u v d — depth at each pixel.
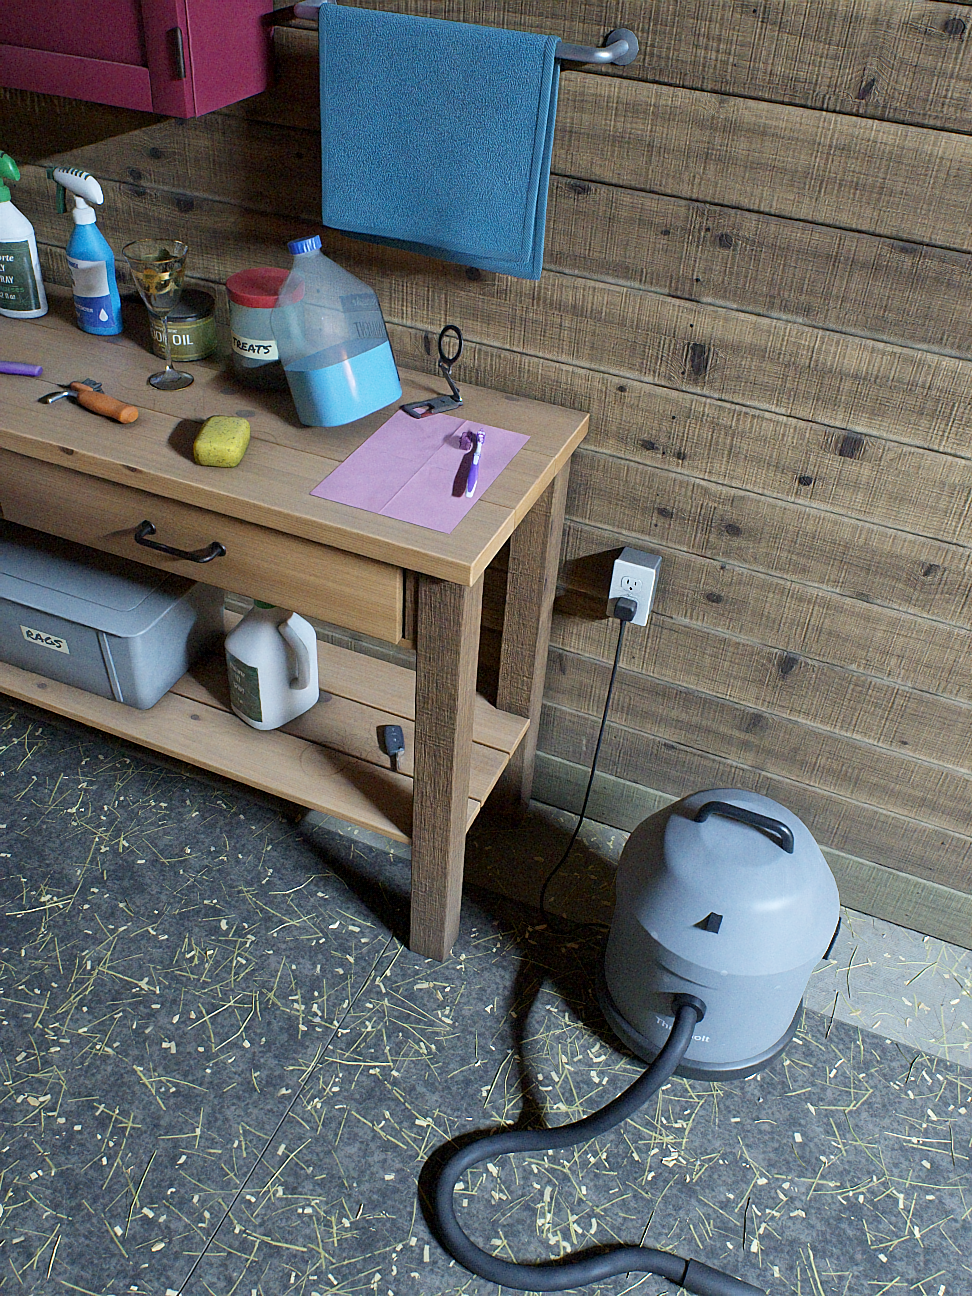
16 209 1.839
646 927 1.693
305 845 2.221
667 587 1.904
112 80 1.509
